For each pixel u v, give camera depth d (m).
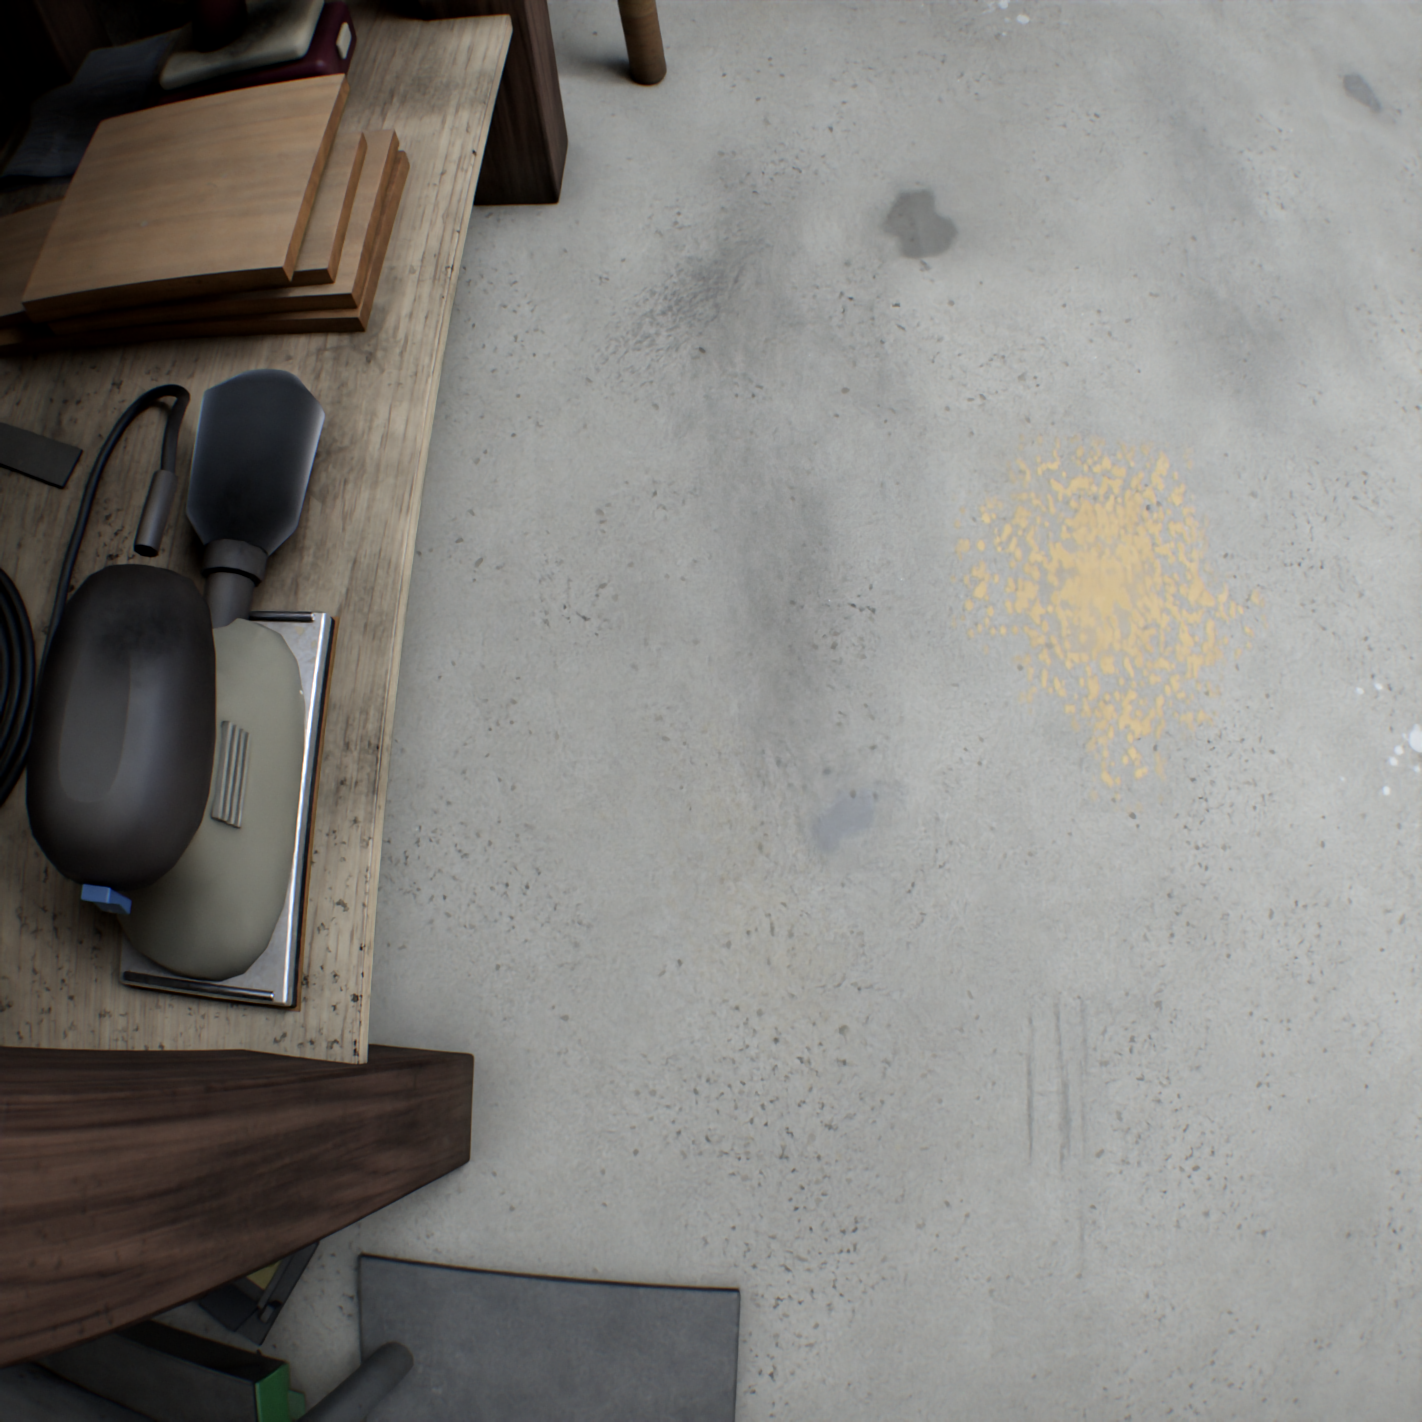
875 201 0.876
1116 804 0.754
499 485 0.811
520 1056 0.713
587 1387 0.646
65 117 0.647
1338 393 0.837
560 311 0.848
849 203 0.875
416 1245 0.680
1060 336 0.844
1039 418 0.826
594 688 0.774
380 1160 0.500
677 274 0.856
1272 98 0.926
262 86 0.561
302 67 0.601
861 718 0.769
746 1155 0.697
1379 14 0.992
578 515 0.805
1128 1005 0.720
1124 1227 0.682
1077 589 0.792
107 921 0.517
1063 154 0.893
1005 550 0.798
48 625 0.557
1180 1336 0.659
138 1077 0.301
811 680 0.775
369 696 0.546
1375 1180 0.682
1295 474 0.817
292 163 0.543
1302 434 0.826
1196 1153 0.694
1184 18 0.953
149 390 0.581
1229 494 0.812
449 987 0.724
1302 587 0.794
